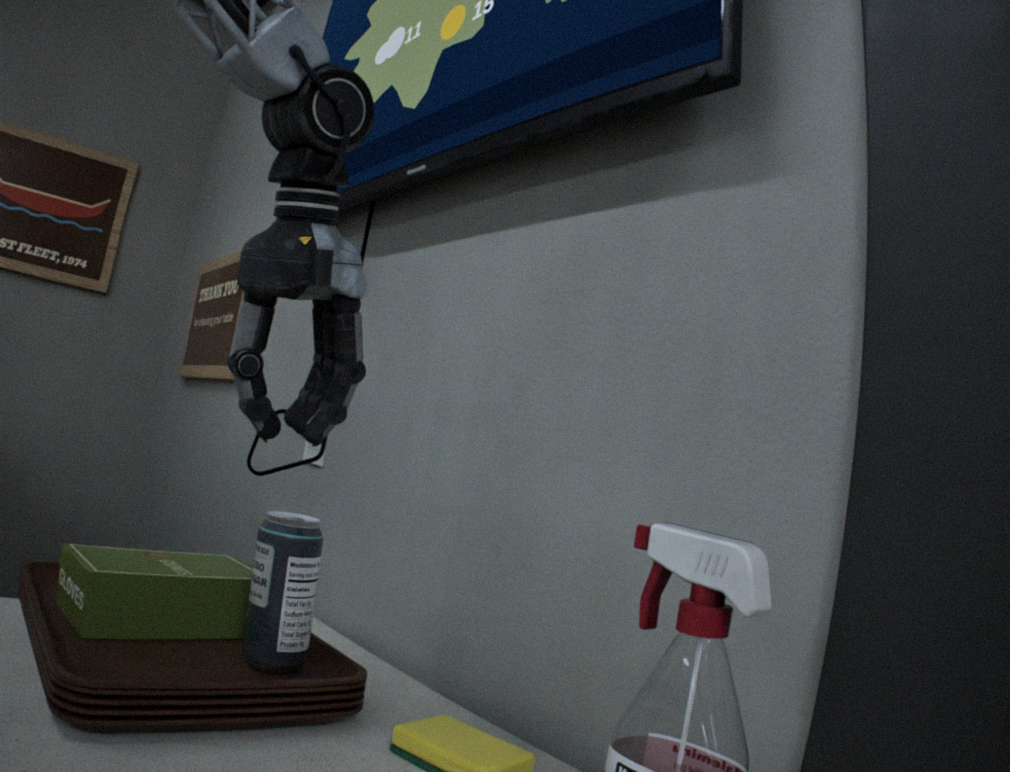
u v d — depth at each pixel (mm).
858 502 492
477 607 795
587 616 675
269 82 574
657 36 656
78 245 1849
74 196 1836
